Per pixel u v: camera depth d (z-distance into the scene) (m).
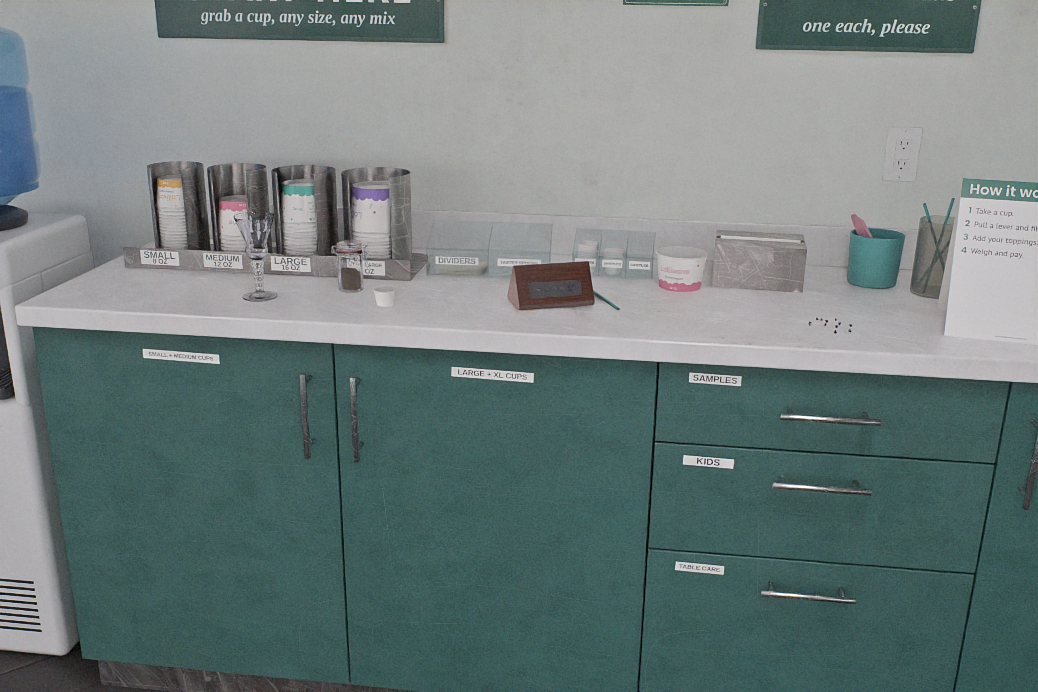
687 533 1.875
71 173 2.425
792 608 1.897
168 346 1.891
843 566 1.855
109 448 1.980
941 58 2.091
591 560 1.920
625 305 1.933
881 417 1.754
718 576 1.895
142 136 2.371
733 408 1.784
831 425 1.770
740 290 2.045
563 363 1.799
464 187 2.310
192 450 1.956
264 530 1.994
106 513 2.030
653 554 1.898
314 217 2.131
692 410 1.795
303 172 2.210
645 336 1.756
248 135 2.337
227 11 2.238
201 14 2.248
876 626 1.886
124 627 2.117
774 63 2.137
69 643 2.311
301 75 2.276
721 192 2.238
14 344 2.060
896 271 2.070
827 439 1.780
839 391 1.749
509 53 2.201
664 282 2.039
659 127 2.210
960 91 2.107
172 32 2.270
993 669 1.883
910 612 1.867
